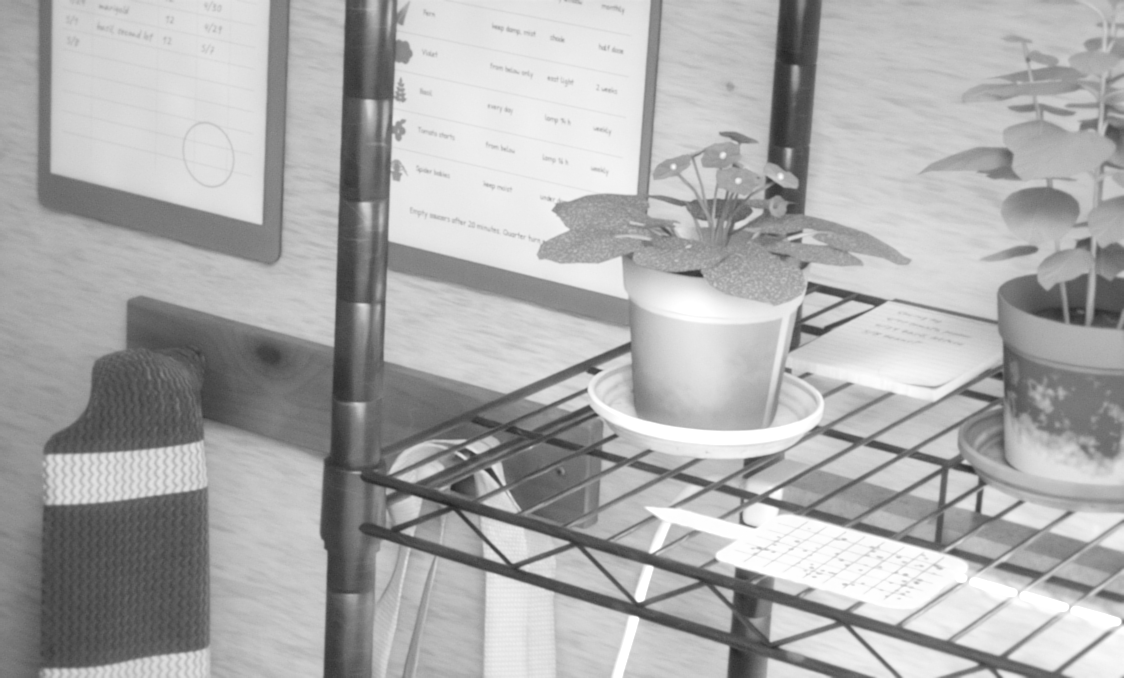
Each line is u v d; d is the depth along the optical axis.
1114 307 1.513
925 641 1.299
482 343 2.067
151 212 2.197
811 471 1.491
